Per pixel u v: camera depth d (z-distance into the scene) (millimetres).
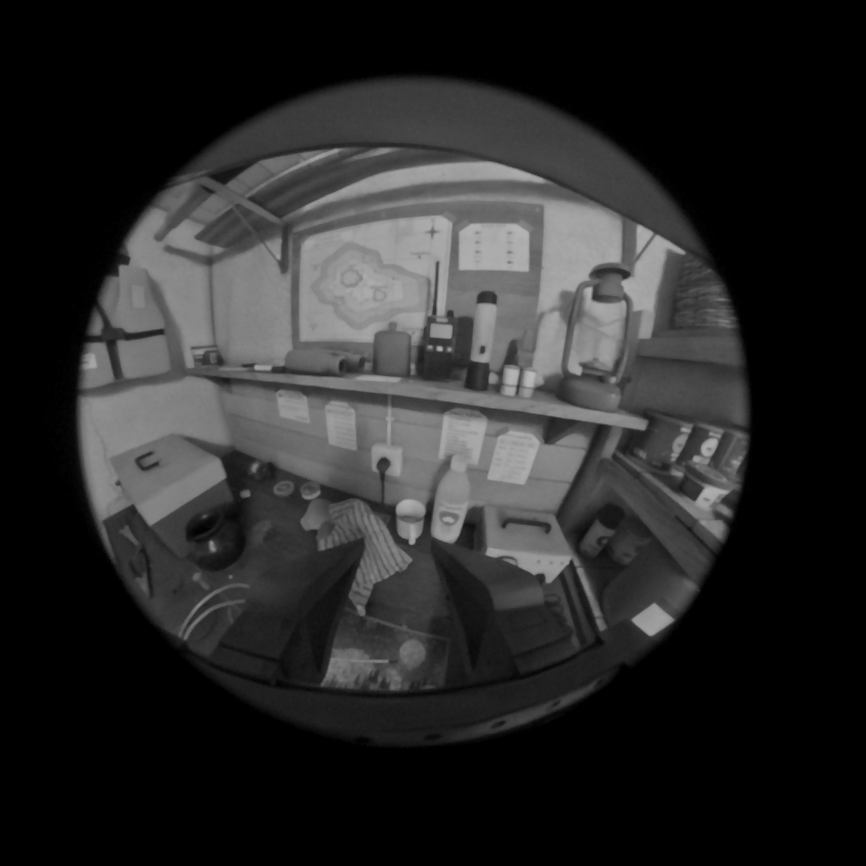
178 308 461
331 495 609
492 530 376
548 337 357
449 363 358
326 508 509
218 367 505
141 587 181
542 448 411
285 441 638
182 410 542
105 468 286
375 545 440
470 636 55
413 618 290
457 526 439
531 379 283
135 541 259
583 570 346
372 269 390
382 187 331
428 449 490
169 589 212
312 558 68
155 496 244
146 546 264
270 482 621
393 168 248
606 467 329
